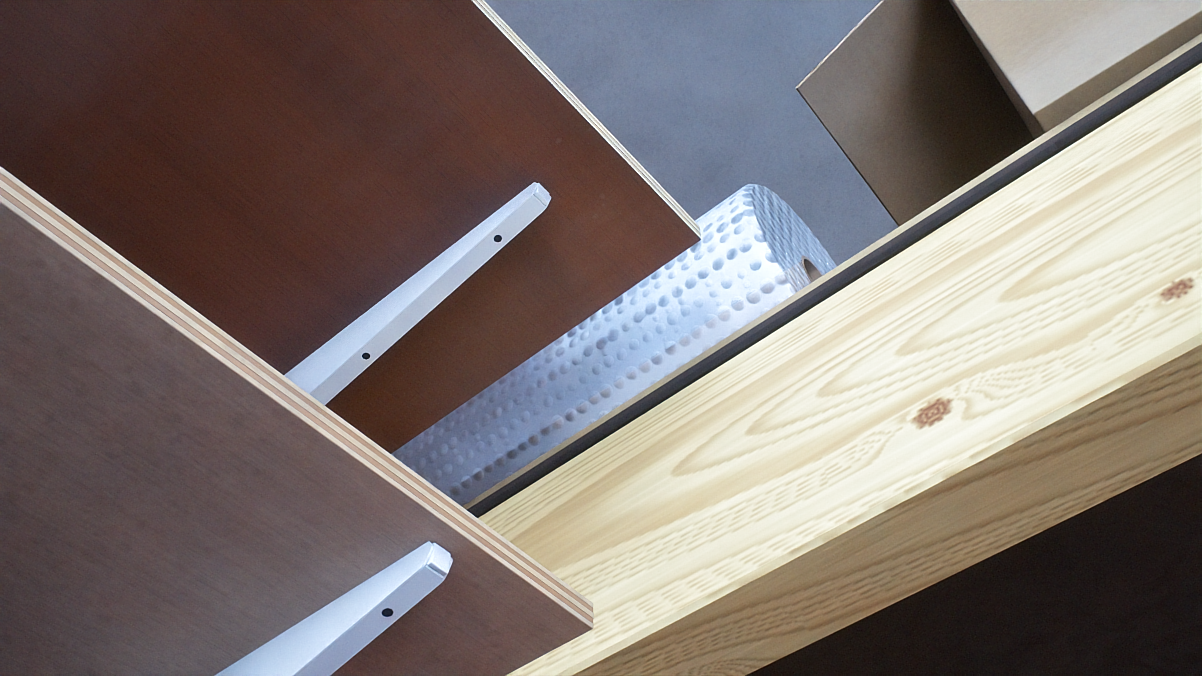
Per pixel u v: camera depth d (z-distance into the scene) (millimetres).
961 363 552
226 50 600
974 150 890
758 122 1426
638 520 650
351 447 446
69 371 415
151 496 458
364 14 588
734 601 572
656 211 666
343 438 445
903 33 830
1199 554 812
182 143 635
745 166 1466
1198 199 514
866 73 831
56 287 391
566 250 683
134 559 482
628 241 679
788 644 595
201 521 467
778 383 641
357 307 709
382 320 681
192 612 505
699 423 668
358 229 672
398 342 727
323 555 481
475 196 658
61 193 655
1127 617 857
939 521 535
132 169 646
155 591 496
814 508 559
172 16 588
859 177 1478
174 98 618
